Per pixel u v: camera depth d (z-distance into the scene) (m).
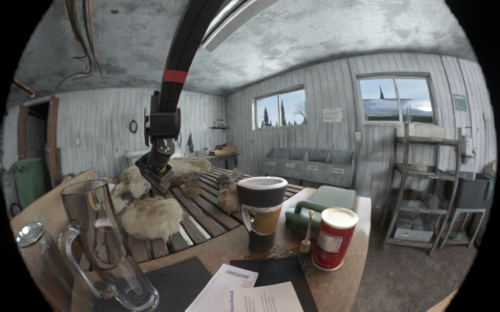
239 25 0.907
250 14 0.777
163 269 0.188
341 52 1.234
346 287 0.131
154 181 0.312
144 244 0.252
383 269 0.542
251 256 0.260
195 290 0.156
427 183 0.685
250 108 2.813
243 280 0.191
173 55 0.124
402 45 0.573
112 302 0.062
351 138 1.495
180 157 2.569
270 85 2.371
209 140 3.203
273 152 2.463
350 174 1.336
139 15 0.534
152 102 0.197
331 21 0.769
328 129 1.725
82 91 1.107
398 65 0.793
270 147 2.533
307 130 1.970
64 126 0.920
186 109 2.748
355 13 0.548
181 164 1.053
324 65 1.584
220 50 1.425
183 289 0.153
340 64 1.407
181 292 0.145
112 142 1.732
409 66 0.670
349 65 1.297
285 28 1.016
